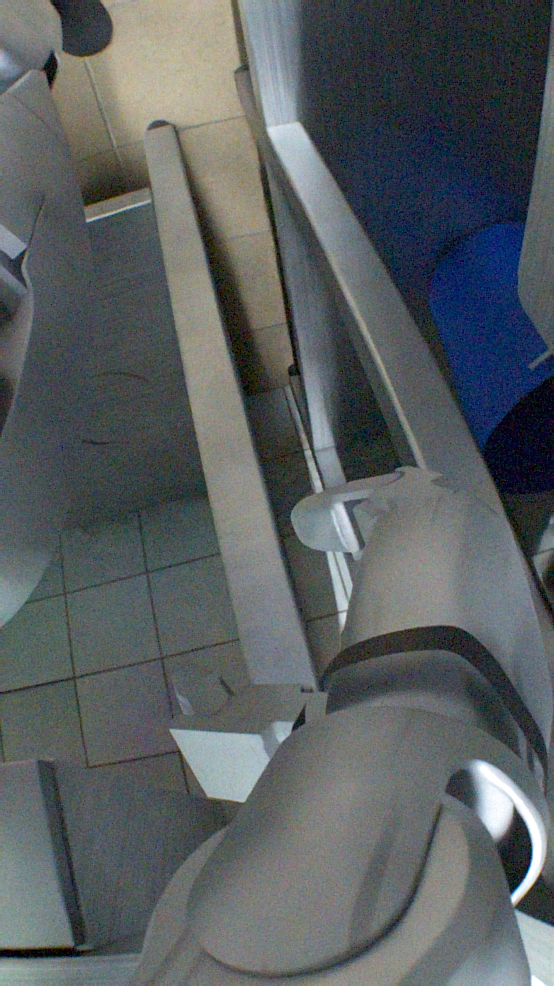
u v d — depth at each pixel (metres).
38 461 0.162
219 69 0.645
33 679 0.983
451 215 0.687
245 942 0.071
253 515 0.404
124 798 0.442
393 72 0.511
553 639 0.295
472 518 0.155
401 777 0.093
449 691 0.118
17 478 0.154
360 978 0.063
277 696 0.167
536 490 0.784
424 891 0.074
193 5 0.560
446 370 0.944
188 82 0.652
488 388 0.641
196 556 1.058
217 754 0.164
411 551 0.150
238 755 0.159
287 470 1.116
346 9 0.444
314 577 1.017
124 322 0.722
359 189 0.633
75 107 0.640
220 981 0.069
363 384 0.930
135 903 0.380
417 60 0.502
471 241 0.708
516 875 0.113
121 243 0.625
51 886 0.295
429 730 0.104
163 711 0.939
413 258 0.737
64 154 0.283
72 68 0.592
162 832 0.500
